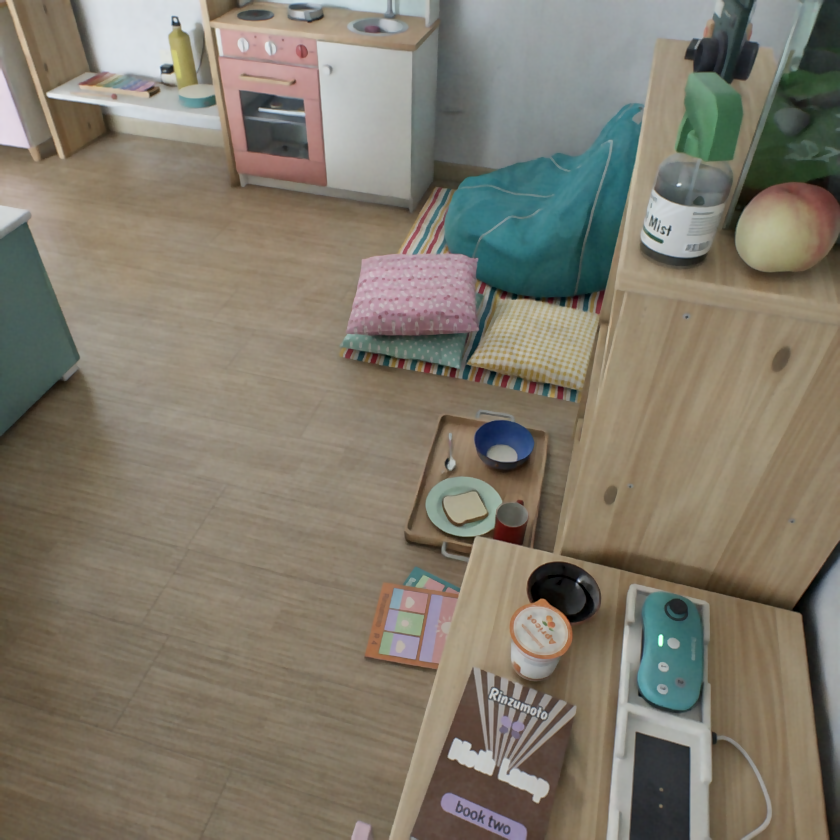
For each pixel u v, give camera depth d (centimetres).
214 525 160.2
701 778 73.1
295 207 269.8
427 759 75.5
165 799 118.9
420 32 236.4
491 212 226.3
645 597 88.7
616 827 69.0
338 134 253.8
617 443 82.0
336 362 203.0
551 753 74.1
